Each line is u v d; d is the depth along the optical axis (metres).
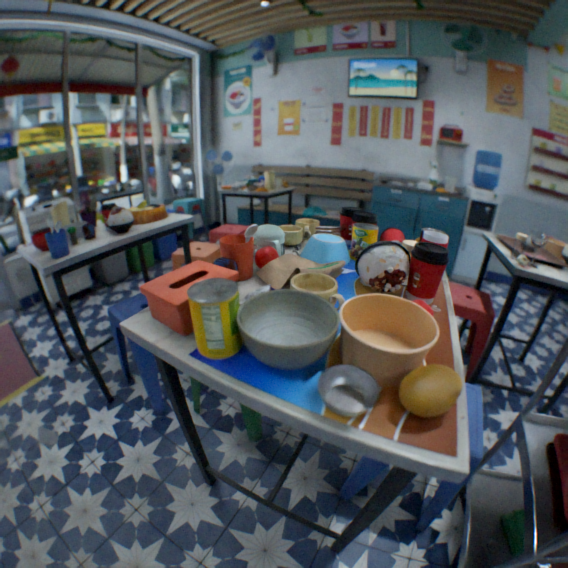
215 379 0.348
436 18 1.559
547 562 0.166
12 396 0.953
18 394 0.977
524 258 0.761
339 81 2.391
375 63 2.080
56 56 1.869
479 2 1.076
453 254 2.184
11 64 1.359
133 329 0.440
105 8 1.324
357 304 0.419
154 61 2.969
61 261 0.758
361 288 0.599
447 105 1.996
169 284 0.455
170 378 0.525
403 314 0.410
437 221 2.154
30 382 1.070
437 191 2.057
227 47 2.747
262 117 2.974
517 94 1.582
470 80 1.772
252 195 2.321
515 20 1.101
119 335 1.125
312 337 0.414
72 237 0.905
